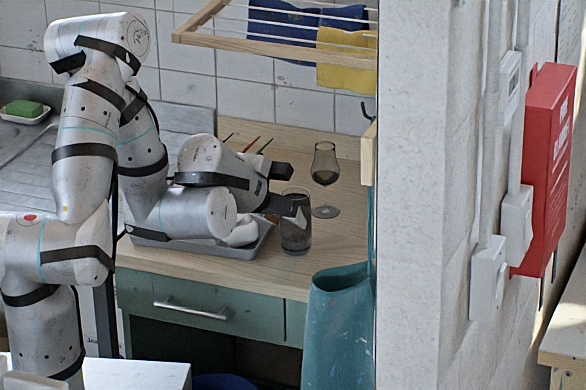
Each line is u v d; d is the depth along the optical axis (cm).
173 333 357.4
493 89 216.0
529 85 249.3
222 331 324.3
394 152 209.2
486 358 251.6
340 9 322.0
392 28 200.7
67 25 270.6
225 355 392.0
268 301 313.6
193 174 283.9
